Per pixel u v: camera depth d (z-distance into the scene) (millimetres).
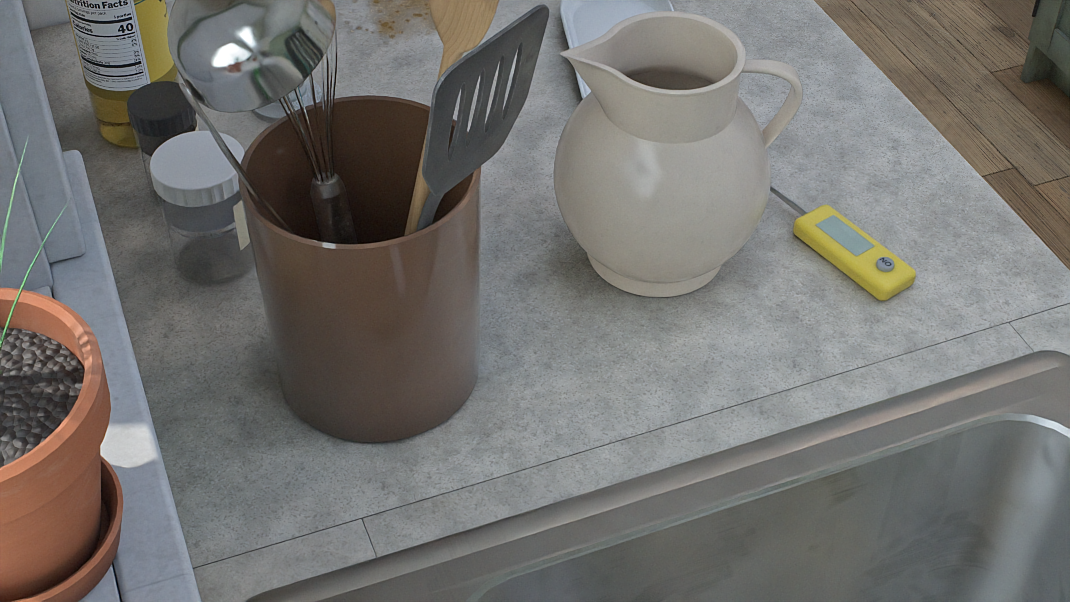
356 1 1236
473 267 841
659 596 887
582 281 991
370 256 773
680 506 852
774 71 901
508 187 1062
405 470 873
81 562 563
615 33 910
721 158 900
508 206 1047
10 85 627
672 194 895
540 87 1150
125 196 1052
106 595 566
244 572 819
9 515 496
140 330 955
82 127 1110
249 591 810
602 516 847
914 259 1010
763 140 939
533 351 944
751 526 877
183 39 686
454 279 822
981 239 1025
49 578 550
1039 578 962
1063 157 2555
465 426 898
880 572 968
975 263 1007
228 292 981
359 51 1183
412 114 864
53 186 670
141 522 592
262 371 930
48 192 671
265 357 938
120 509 572
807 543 912
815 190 1062
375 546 833
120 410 635
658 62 950
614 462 879
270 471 871
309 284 794
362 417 868
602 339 952
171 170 935
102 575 568
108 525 584
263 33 675
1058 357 938
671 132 886
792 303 978
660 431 896
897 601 1001
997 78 2724
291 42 681
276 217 786
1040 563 957
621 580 861
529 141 1100
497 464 877
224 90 688
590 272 998
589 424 900
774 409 910
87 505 544
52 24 1215
